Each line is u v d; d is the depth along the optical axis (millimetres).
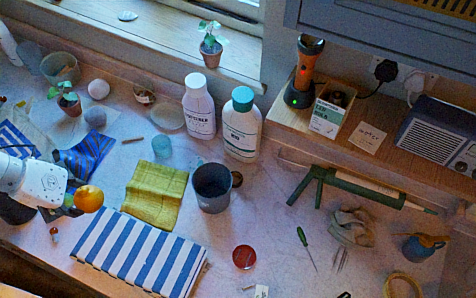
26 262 2009
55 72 1431
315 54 821
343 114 827
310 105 955
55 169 920
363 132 917
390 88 967
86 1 1340
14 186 847
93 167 1251
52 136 1315
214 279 1067
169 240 1079
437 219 1171
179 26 1281
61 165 963
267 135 1316
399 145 879
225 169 1122
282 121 936
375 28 676
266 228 1147
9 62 1494
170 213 1163
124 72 1417
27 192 846
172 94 1385
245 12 1242
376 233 1144
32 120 1350
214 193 1204
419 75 869
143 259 1053
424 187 1163
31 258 1687
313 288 1058
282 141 1304
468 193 838
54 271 1654
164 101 1403
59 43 1464
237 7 1241
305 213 1174
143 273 1034
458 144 793
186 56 1209
